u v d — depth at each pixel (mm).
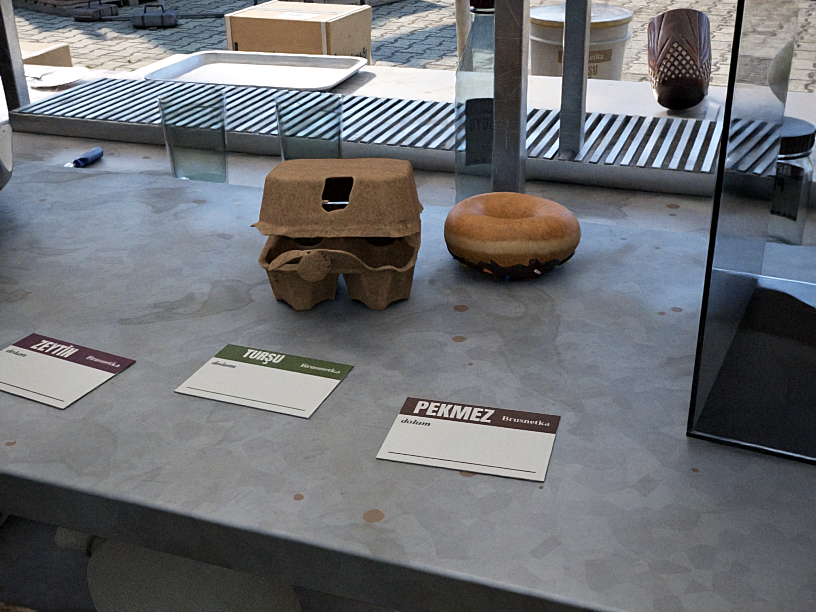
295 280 640
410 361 591
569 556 432
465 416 533
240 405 550
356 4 6661
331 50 2556
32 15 6806
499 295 669
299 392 559
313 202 621
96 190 881
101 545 879
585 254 728
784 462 491
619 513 458
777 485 474
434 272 705
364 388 564
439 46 5573
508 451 503
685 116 1341
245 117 1284
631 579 418
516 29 814
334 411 543
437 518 458
